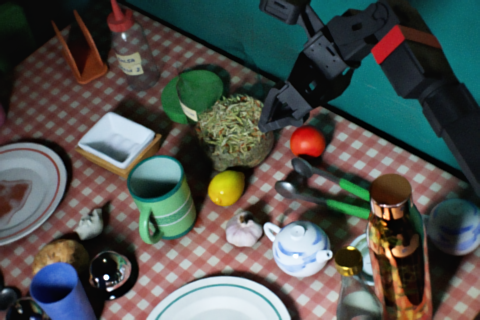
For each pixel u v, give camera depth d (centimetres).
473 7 116.7
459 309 126.3
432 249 133.8
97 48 180.8
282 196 145.3
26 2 234.7
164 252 143.8
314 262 130.9
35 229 152.6
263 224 143.4
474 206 129.4
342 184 142.8
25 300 137.6
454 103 90.6
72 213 153.3
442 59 93.3
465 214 127.8
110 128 160.5
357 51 98.7
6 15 184.9
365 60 142.8
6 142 168.4
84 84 174.4
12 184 160.2
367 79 146.0
